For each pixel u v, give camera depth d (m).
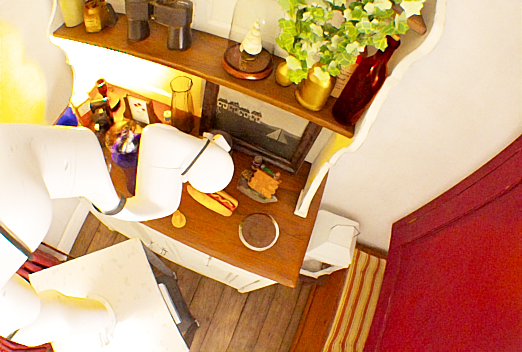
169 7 0.469
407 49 0.393
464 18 0.380
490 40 0.379
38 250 1.028
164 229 0.754
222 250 0.760
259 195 0.832
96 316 0.489
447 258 0.712
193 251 0.922
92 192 0.285
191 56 0.572
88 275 0.616
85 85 0.855
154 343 0.579
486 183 0.634
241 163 0.895
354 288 1.283
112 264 0.650
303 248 0.812
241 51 0.565
